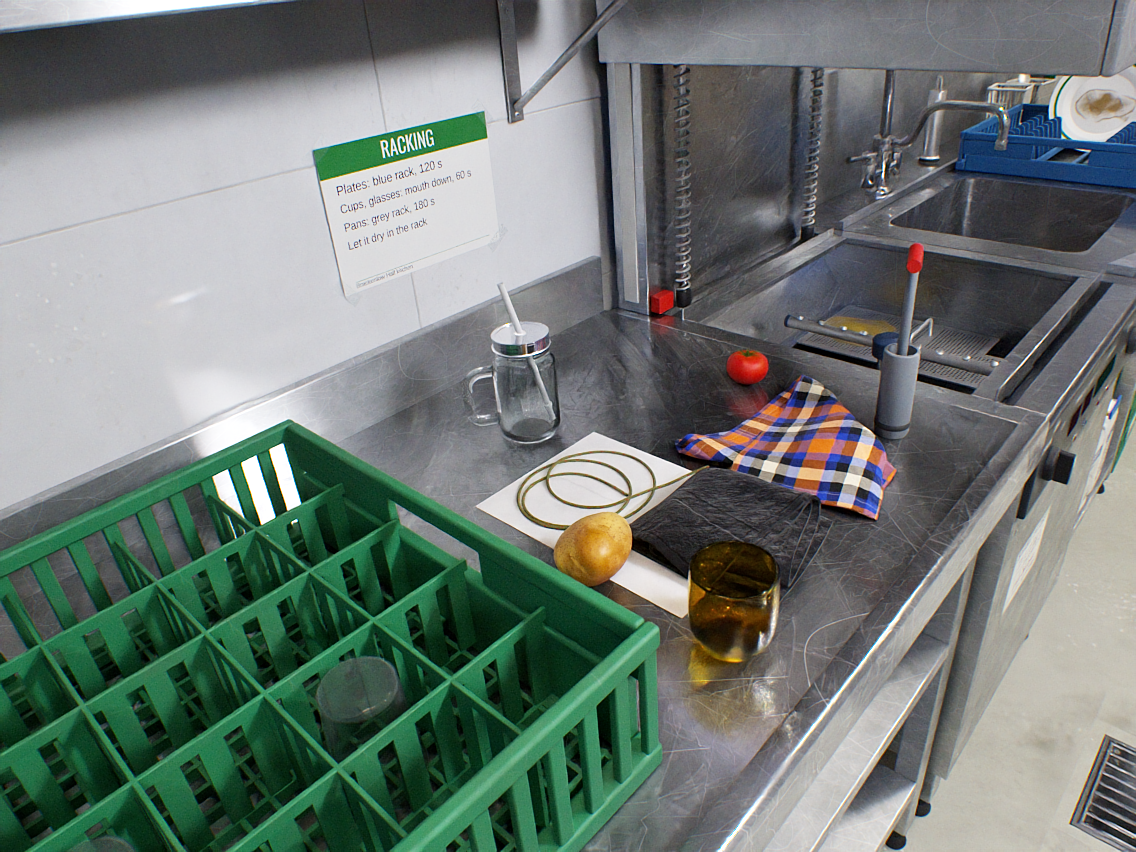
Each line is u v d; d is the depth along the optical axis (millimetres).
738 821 552
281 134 933
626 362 1245
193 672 626
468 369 1235
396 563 756
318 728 672
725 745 630
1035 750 1545
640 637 541
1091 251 1527
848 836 1220
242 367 983
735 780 584
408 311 1146
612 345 1304
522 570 624
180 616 663
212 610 788
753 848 576
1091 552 2024
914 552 811
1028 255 1531
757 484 867
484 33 1101
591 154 1329
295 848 499
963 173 2096
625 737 564
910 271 882
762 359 1125
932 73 2211
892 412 979
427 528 908
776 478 927
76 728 567
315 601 711
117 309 855
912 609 724
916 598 731
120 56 787
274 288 984
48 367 821
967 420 1024
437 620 679
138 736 606
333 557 698
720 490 872
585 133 1304
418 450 1059
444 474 1004
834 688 647
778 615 749
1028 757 1533
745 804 563
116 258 840
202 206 891
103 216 819
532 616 616
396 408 1152
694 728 646
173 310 900
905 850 1393
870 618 714
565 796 525
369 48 983
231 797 570
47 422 836
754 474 937
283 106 925
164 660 604
